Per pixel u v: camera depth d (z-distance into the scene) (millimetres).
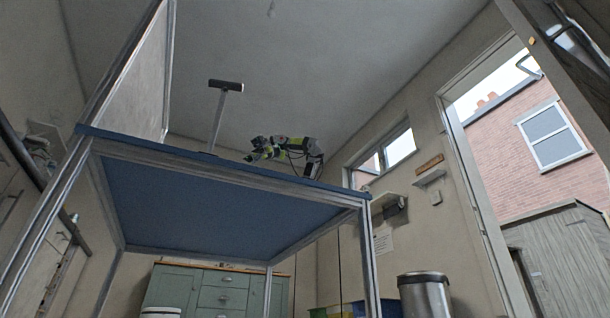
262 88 2872
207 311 2416
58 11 2168
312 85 2832
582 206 3976
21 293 1489
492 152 7452
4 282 527
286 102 3039
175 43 2439
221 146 3737
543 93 6658
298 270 3382
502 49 1989
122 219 1230
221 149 3715
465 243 1799
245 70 2680
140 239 1477
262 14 2214
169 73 1582
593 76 899
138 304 2540
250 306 2589
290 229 1318
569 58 846
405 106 2722
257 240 1469
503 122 7384
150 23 981
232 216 1186
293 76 2737
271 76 2740
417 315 1543
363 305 1895
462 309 1707
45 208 611
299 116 3227
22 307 1539
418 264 2096
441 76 2377
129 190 988
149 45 1147
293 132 3476
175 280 2428
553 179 6030
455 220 1907
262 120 3291
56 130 2256
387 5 2144
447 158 2083
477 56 2067
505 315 1476
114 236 1333
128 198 1045
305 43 2430
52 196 627
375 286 869
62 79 2493
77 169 676
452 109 2390
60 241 1826
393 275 2298
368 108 3104
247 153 3870
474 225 1758
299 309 3162
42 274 1692
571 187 5708
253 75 2731
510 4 899
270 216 1182
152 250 1599
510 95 7283
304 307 3198
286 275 2863
